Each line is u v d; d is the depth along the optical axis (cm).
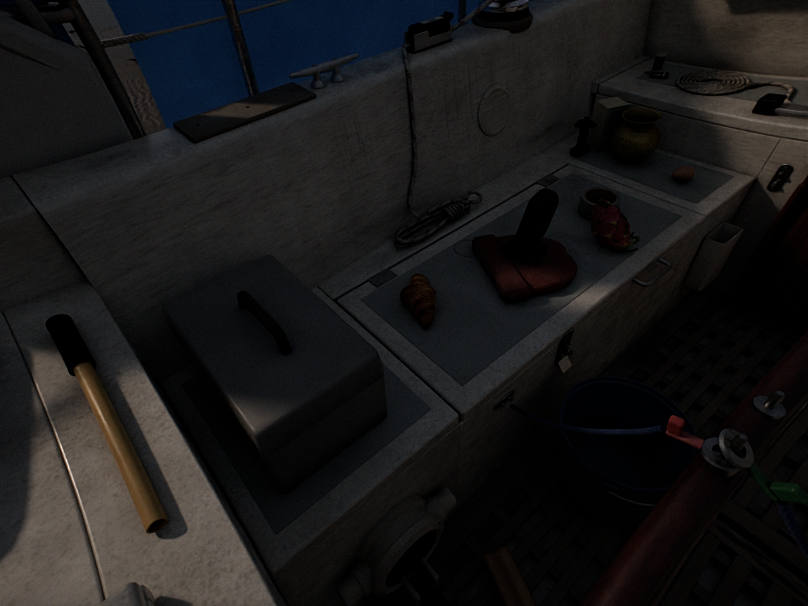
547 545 104.3
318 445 72.1
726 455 49.6
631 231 117.1
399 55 113.0
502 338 94.1
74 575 48.0
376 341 95.2
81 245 75.4
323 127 97.5
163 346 88.7
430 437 79.5
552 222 121.5
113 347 68.4
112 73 87.8
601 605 48.0
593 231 112.1
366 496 73.7
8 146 76.1
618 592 48.1
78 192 74.0
